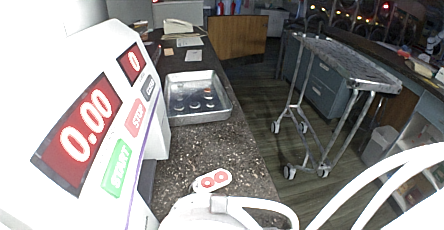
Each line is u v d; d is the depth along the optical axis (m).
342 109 1.704
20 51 0.070
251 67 3.049
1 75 0.052
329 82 1.652
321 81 1.774
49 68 0.081
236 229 0.095
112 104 0.127
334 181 1.252
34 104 0.063
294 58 2.243
